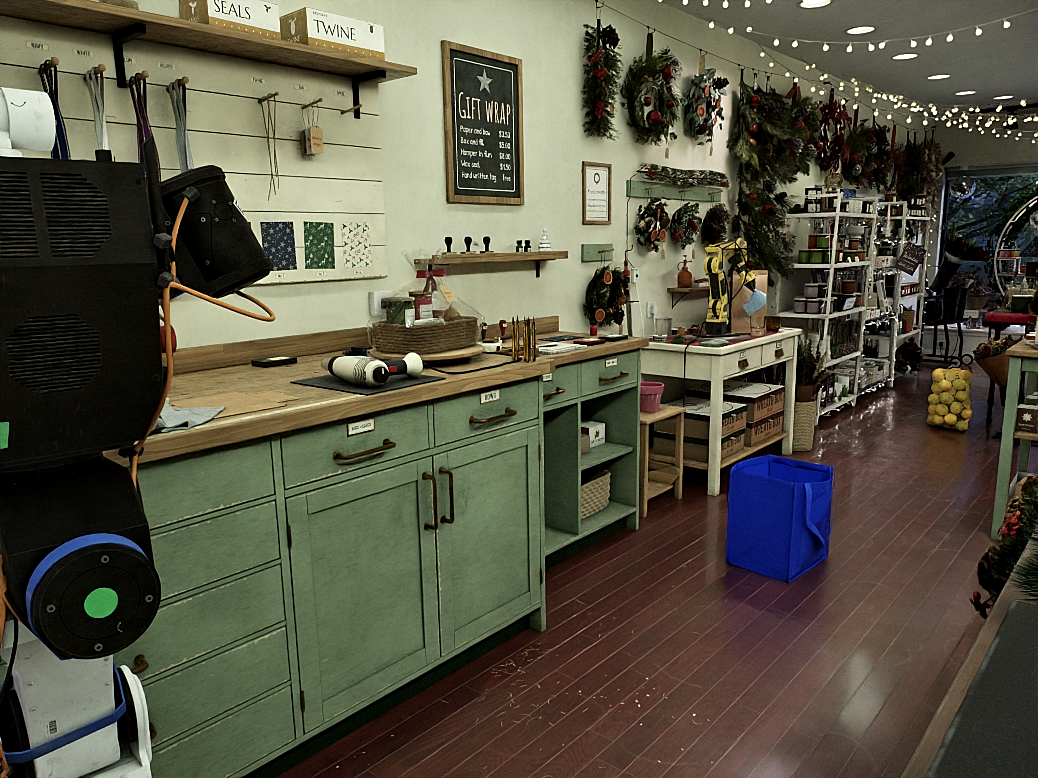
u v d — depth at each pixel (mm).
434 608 2114
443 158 2901
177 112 2071
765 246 4729
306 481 1750
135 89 2028
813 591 2757
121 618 759
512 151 3165
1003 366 4618
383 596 1976
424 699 2147
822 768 1836
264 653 1717
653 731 1988
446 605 2149
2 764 975
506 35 3080
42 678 965
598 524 3153
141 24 1882
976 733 325
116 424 806
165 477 1501
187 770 1606
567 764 1868
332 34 2277
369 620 1949
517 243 3189
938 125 7941
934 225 8111
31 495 787
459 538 2168
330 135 2494
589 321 3693
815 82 5487
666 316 4278
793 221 5468
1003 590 727
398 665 2034
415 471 2002
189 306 2226
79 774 1057
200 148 2177
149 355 806
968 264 11779
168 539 1519
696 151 4323
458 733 1994
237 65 2231
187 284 948
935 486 3883
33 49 1843
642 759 1881
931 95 6606
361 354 2424
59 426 770
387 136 2692
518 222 3261
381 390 1871
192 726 1604
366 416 1860
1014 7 4073
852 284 5464
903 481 3972
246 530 1648
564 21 3339
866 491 3828
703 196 4405
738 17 4180
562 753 1909
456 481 2133
